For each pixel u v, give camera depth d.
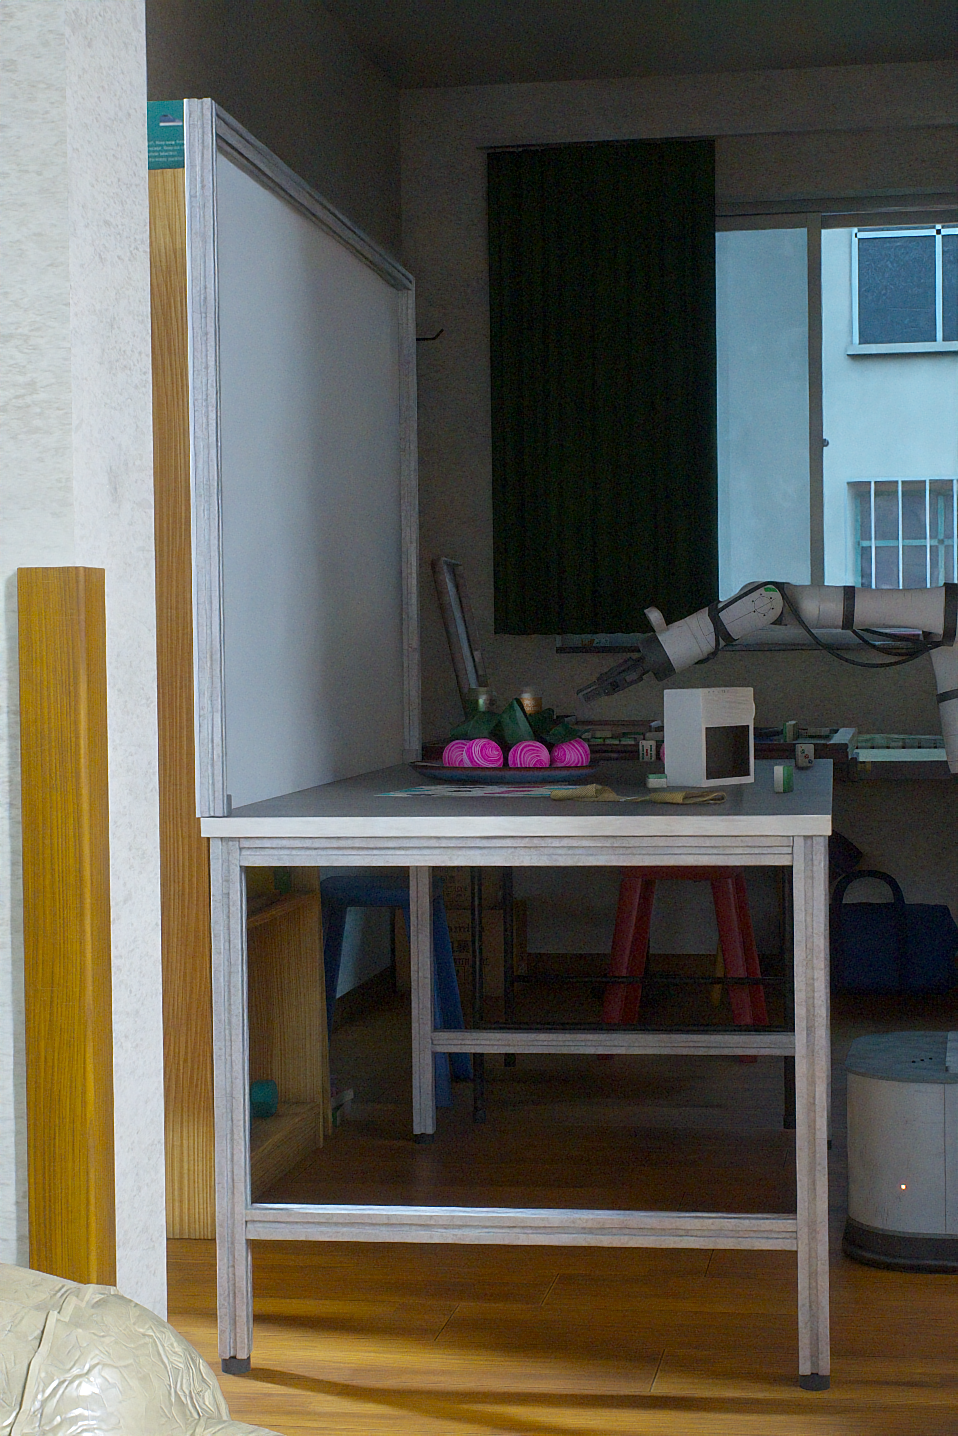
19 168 2.223
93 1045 2.225
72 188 2.228
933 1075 3.758
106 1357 1.248
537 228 6.986
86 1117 2.222
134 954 2.384
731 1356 3.316
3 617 2.236
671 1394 3.151
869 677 6.958
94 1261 2.226
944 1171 3.731
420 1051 4.777
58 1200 2.228
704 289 6.891
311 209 3.874
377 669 4.510
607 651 7.052
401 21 6.376
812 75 6.944
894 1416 3.050
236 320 3.471
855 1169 3.825
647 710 7.067
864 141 6.924
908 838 6.950
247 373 3.533
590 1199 4.274
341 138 6.400
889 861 6.961
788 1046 4.676
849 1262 3.814
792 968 4.870
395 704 4.691
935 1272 3.735
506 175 7.003
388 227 6.973
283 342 3.767
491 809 3.324
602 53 6.746
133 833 2.384
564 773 3.853
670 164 6.900
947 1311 3.527
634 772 4.275
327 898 5.236
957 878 6.930
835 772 5.072
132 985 2.377
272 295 3.696
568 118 7.064
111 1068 2.275
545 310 6.995
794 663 6.992
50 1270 2.231
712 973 7.046
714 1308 3.558
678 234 6.902
